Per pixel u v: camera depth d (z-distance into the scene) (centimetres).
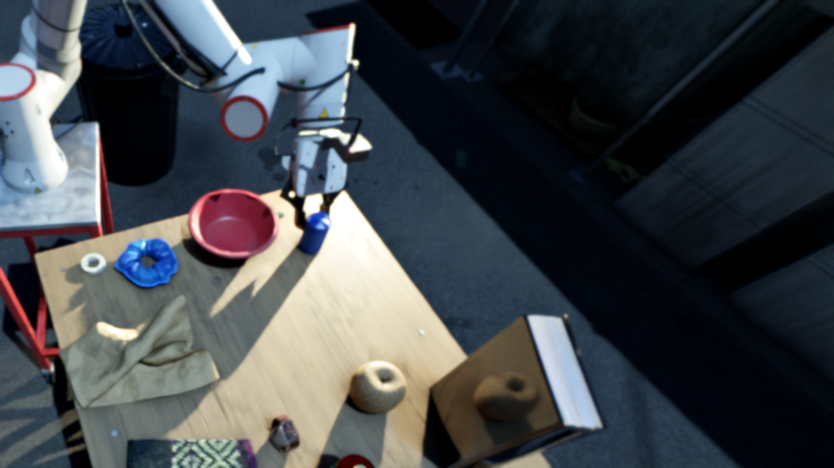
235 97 70.8
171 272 89.9
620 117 196.1
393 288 89.5
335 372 81.2
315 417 77.3
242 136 76.2
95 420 77.5
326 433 76.0
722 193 174.1
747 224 170.8
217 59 67.9
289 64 74.7
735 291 178.4
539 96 236.9
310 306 87.7
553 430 52.7
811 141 154.2
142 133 188.8
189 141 229.7
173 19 64.7
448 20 277.2
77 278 91.4
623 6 187.2
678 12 175.0
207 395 79.4
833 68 147.2
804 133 154.9
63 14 82.9
